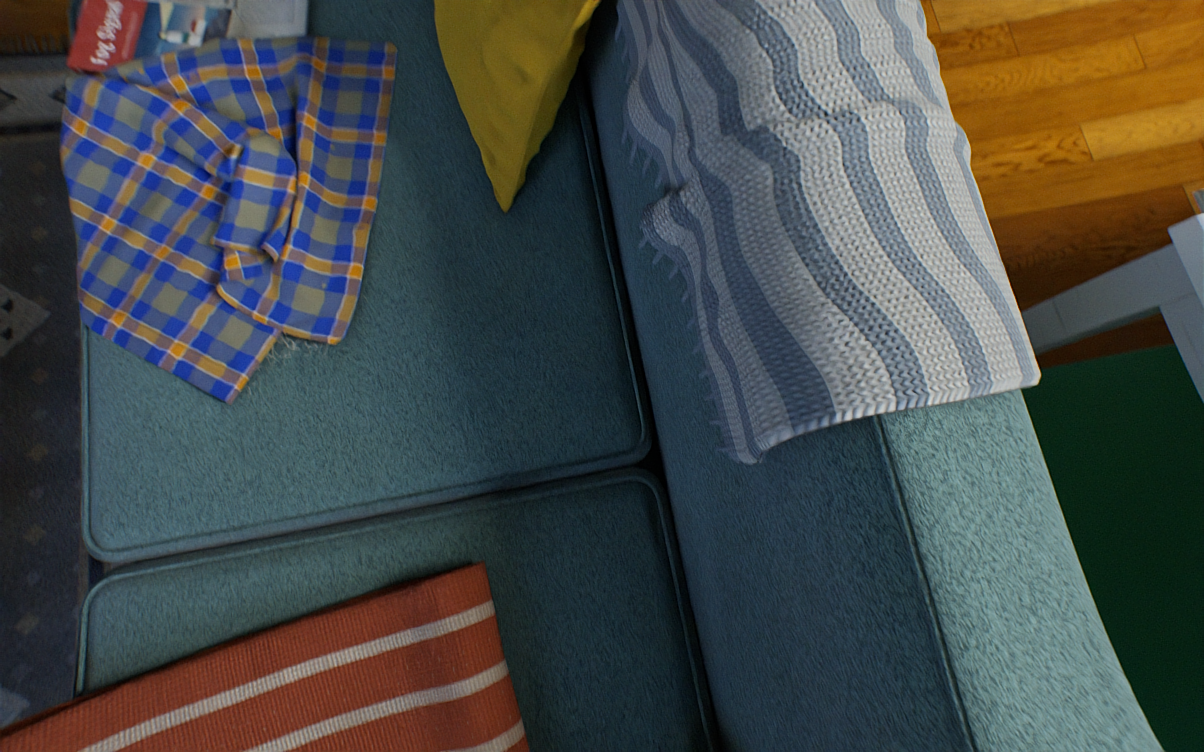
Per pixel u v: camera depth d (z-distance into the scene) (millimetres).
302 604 715
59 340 1218
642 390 788
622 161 756
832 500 425
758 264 440
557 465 765
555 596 710
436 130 844
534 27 579
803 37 436
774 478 501
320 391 769
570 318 792
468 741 639
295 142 826
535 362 777
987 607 368
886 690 398
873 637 406
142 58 823
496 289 791
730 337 471
